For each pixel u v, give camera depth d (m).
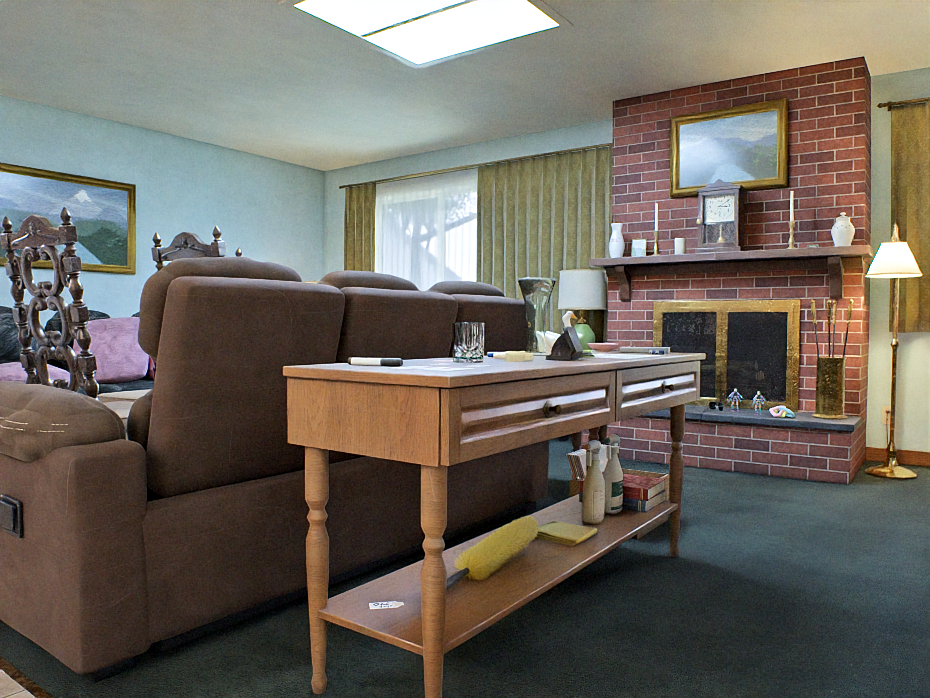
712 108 4.431
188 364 1.647
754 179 4.275
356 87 4.605
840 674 1.601
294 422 1.496
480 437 1.341
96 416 1.593
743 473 3.928
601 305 4.943
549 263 5.535
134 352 4.486
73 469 1.468
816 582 2.209
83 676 1.568
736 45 3.827
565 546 1.975
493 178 5.815
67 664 1.503
